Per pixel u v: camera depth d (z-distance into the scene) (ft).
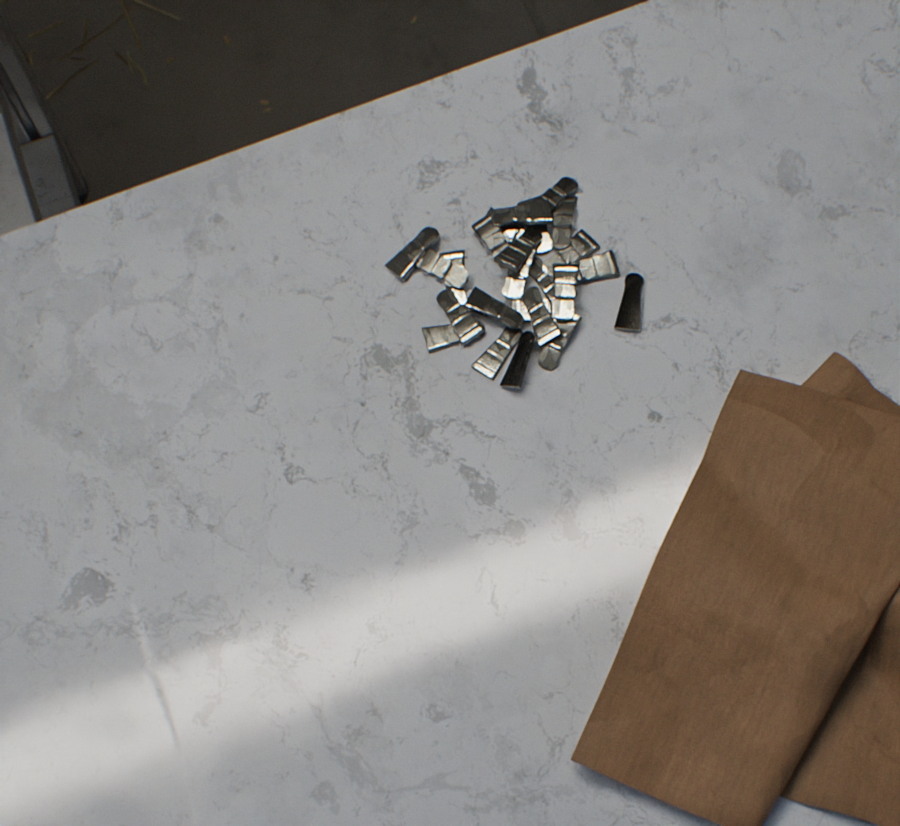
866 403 3.012
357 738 2.915
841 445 2.942
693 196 3.137
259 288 3.114
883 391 3.039
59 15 6.321
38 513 3.022
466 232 3.130
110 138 6.198
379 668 2.942
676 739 2.864
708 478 2.957
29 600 2.985
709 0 3.231
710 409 3.039
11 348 3.097
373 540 2.997
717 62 3.200
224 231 3.142
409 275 3.113
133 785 2.905
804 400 2.987
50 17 6.320
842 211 3.123
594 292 3.097
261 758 2.910
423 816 2.881
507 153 3.166
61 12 6.324
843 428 2.954
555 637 2.948
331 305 3.103
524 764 2.898
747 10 3.224
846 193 3.131
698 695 2.877
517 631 2.952
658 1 3.233
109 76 6.257
